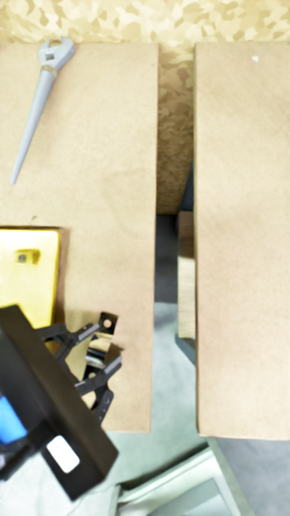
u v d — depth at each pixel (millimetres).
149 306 405
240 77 471
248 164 441
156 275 1316
